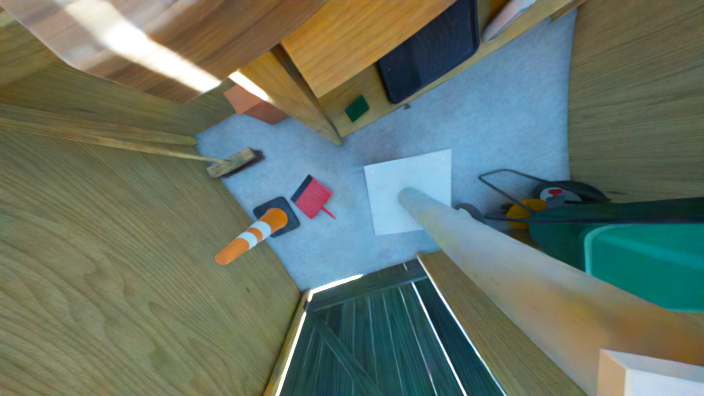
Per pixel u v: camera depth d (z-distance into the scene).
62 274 0.528
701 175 0.672
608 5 0.681
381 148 0.910
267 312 0.970
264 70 0.148
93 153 0.663
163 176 0.789
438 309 0.781
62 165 0.606
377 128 0.878
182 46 0.080
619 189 0.804
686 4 0.600
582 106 0.781
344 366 0.739
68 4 0.072
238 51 0.090
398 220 1.034
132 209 0.666
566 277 0.268
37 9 0.073
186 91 0.101
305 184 1.005
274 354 0.928
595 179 0.842
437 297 0.830
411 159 0.907
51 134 0.471
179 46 0.079
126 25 0.072
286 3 0.080
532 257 0.308
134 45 0.075
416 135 0.877
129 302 0.585
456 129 0.858
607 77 0.715
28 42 0.454
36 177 0.567
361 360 0.742
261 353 0.869
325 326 0.945
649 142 0.704
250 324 0.863
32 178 0.562
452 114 0.838
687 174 0.686
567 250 0.575
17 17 0.075
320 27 0.108
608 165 0.794
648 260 0.626
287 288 1.181
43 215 0.546
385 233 1.071
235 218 1.015
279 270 1.176
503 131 0.852
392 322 0.815
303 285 1.283
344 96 0.656
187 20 0.073
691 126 0.646
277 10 0.081
